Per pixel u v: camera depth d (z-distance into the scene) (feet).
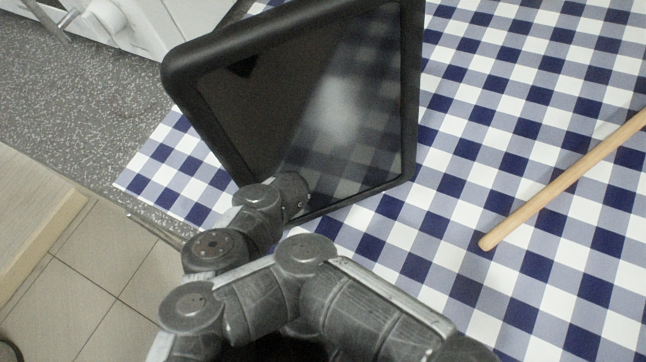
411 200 1.301
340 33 0.740
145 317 4.407
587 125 1.315
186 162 1.534
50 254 4.998
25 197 4.581
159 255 4.723
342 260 0.474
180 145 1.578
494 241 1.156
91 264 4.827
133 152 1.607
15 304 4.759
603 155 1.192
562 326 1.063
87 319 4.508
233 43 0.679
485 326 1.095
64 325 4.524
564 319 1.070
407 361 0.372
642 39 1.431
